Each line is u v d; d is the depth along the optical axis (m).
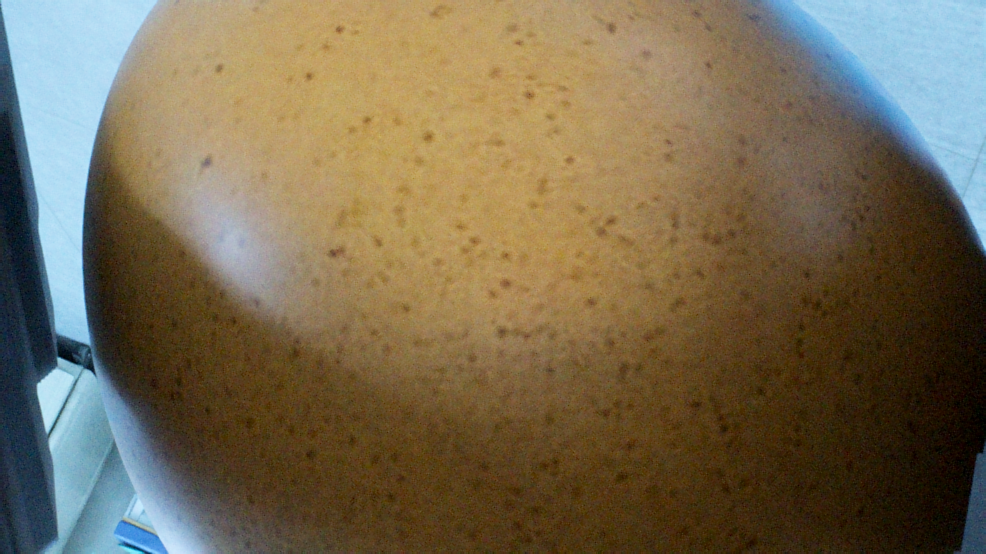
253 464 0.095
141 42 0.103
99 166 0.103
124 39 3.400
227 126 0.096
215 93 0.097
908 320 0.097
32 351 0.109
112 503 6.176
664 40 0.096
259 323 0.094
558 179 0.092
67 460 5.860
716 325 0.092
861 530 0.095
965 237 0.104
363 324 0.092
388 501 0.093
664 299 0.091
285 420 0.094
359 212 0.092
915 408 0.097
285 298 0.093
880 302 0.096
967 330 0.101
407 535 0.093
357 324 0.092
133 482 0.106
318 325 0.092
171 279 0.097
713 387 0.092
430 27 0.095
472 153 0.092
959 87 2.379
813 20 0.107
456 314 0.091
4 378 0.095
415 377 0.091
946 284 0.100
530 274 0.091
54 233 4.797
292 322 0.093
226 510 0.098
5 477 0.094
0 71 0.105
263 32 0.097
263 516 0.096
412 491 0.092
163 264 0.097
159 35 0.101
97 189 0.103
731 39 0.098
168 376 0.098
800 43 0.102
